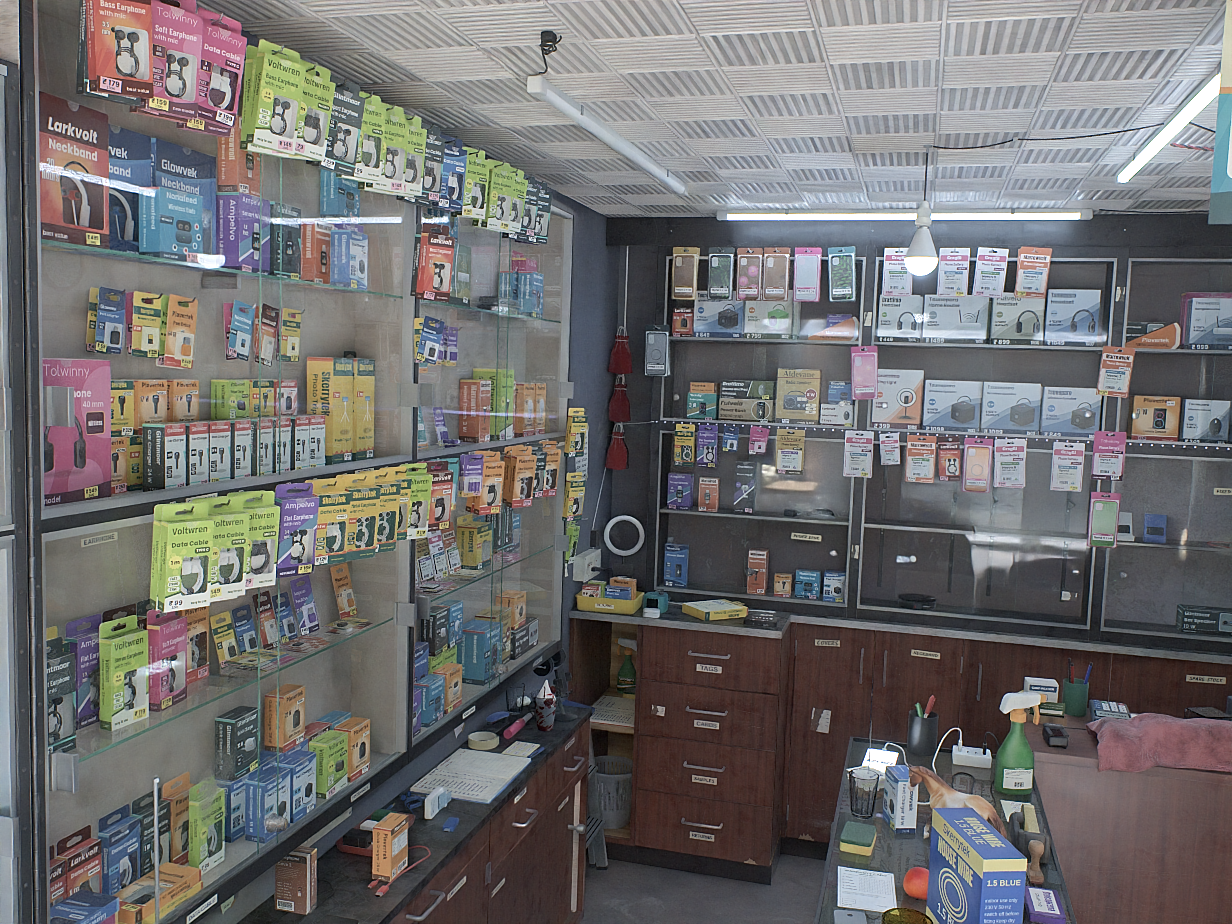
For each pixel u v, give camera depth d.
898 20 1.746
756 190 3.417
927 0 1.650
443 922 2.365
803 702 3.999
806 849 4.090
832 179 3.161
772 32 1.820
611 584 3.996
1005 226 3.710
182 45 1.432
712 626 3.780
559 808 3.261
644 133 2.635
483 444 2.690
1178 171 2.885
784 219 3.778
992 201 3.458
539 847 3.099
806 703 3.996
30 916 1.353
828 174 3.104
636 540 4.390
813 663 3.977
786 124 2.496
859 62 1.977
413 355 2.292
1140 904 2.560
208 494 1.648
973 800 2.011
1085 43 1.832
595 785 3.911
